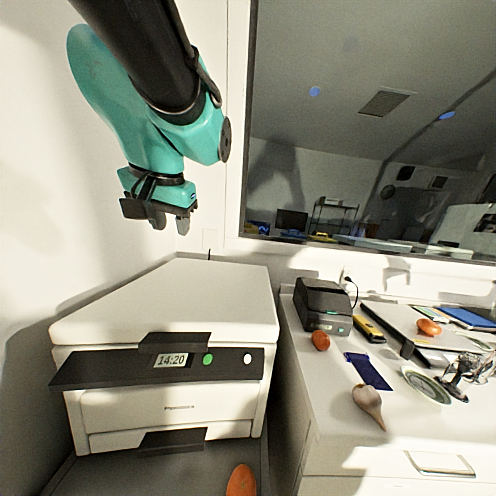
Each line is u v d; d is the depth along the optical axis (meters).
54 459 0.388
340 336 0.602
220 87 0.578
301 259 0.813
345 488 0.445
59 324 0.290
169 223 0.665
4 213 0.262
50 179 0.306
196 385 0.363
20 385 0.308
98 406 0.347
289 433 0.519
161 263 0.640
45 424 0.357
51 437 0.373
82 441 0.371
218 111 0.175
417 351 0.571
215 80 0.572
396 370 0.511
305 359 0.482
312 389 0.408
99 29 0.101
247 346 0.339
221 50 0.554
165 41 0.111
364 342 0.597
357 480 0.439
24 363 0.307
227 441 0.426
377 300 0.901
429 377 0.488
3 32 0.252
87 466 0.379
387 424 0.376
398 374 0.499
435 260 0.912
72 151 0.334
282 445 0.577
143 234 0.527
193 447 0.372
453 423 0.409
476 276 0.911
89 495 0.349
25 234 0.283
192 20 0.532
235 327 0.322
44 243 0.306
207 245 0.738
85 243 0.367
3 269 0.267
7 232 0.266
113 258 0.434
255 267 0.670
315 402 0.384
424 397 0.451
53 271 0.322
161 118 0.159
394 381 0.475
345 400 0.401
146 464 0.385
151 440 0.371
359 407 0.393
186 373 0.303
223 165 0.647
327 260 0.827
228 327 0.321
